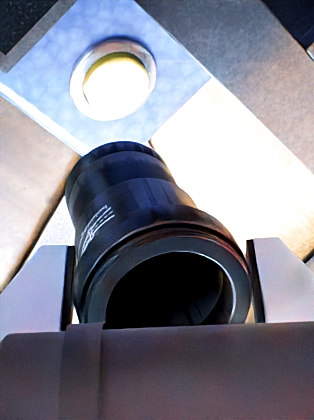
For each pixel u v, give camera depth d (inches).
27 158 17.08
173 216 9.17
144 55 14.19
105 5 13.55
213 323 9.93
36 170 17.32
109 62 13.86
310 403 6.05
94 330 6.52
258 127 18.74
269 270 9.83
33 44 13.32
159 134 17.89
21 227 18.00
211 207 19.59
